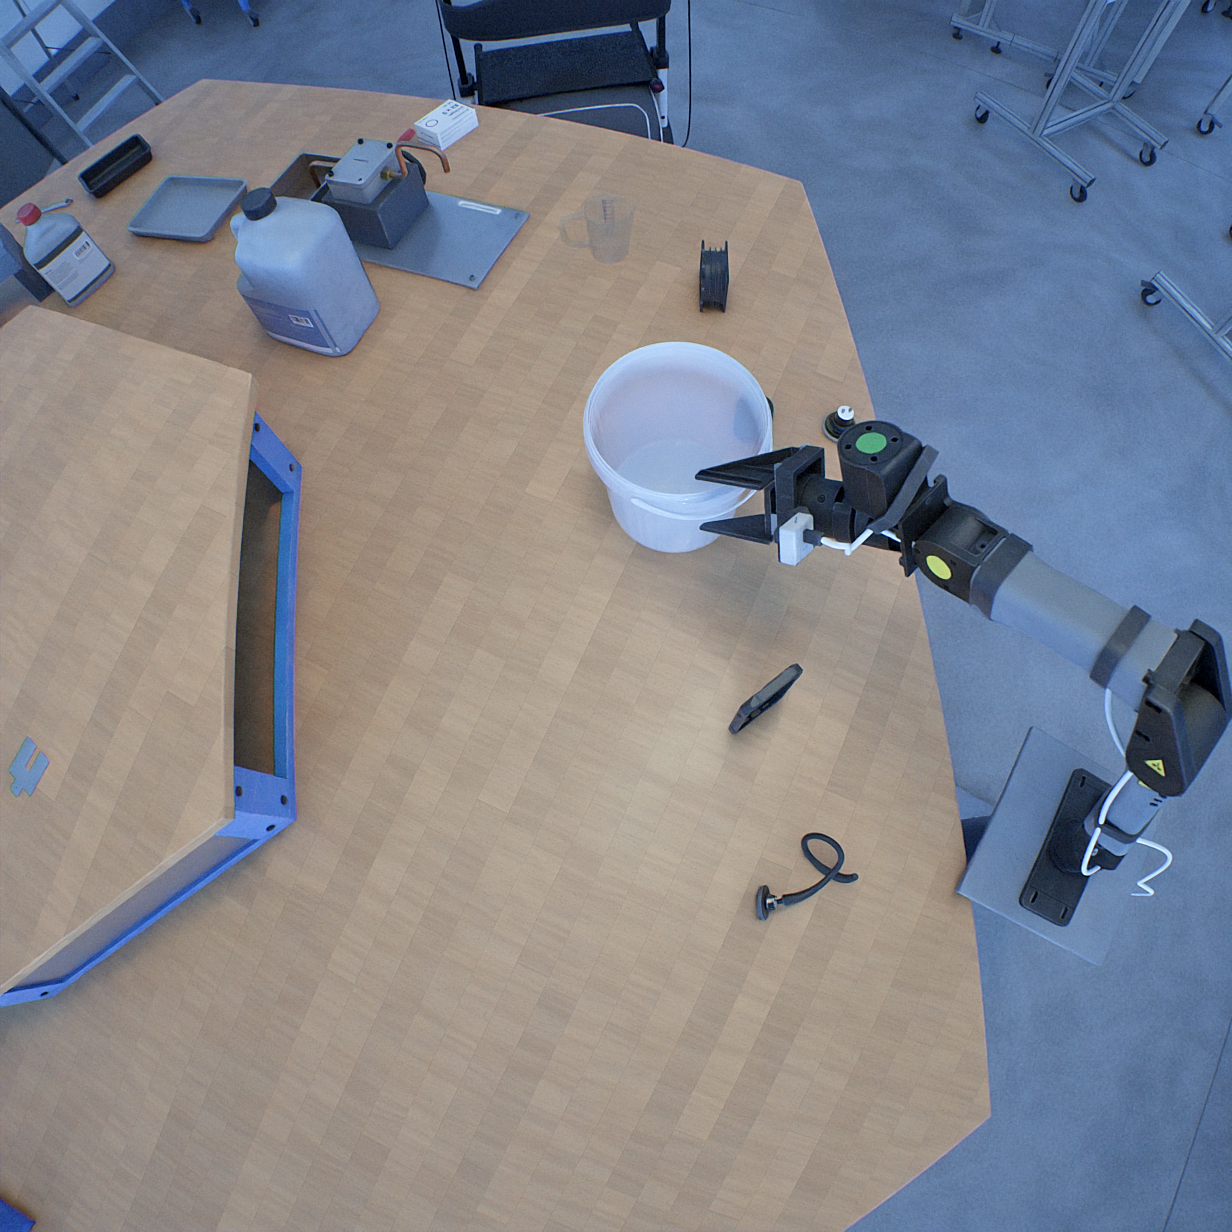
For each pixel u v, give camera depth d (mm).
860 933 875
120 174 1285
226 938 886
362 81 2602
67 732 738
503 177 1228
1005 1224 1451
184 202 1263
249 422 852
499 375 1102
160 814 712
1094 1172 1473
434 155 1256
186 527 802
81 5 2587
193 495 814
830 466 1046
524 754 948
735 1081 829
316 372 1119
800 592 996
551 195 1209
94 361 885
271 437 964
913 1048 831
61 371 885
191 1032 849
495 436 1073
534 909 895
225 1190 786
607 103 1654
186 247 1226
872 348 2123
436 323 1135
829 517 718
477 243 1172
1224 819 1709
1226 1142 1467
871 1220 1477
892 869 895
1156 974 1608
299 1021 856
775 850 907
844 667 967
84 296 1199
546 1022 855
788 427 1065
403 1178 797
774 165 2354
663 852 910
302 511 1051
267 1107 822
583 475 1051
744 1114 816
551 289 1146
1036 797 876
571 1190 793
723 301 1096
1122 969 1620
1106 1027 1580
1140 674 504
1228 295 2208
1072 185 2288
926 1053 828
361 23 2759
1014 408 2062
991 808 1742
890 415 2058
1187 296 2201
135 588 784
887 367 2104
